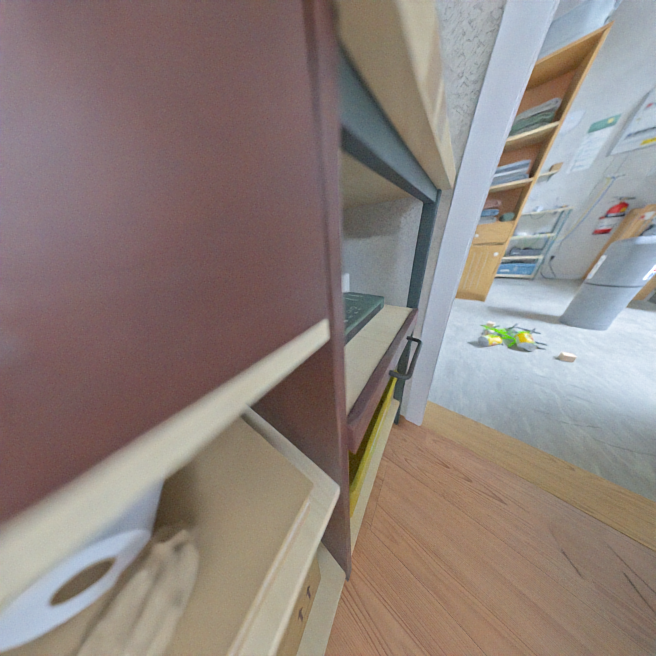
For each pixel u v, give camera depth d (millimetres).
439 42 127
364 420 234
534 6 315
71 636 160
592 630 430
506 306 1858
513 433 743
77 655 128
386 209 524
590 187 2271
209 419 71
